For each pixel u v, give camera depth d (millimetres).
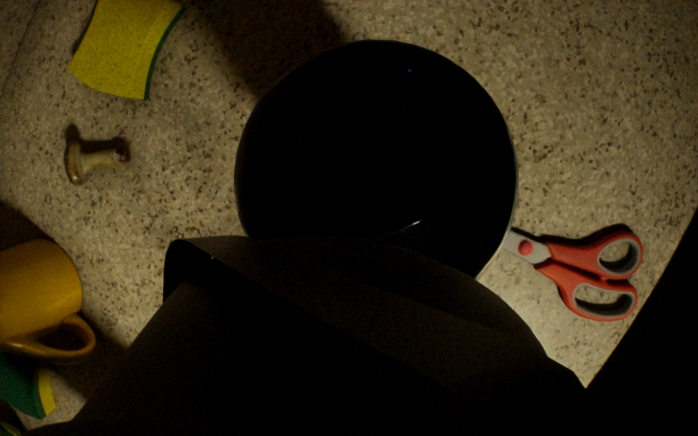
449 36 270
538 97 271
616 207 278
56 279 294
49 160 308
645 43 255
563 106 270
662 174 271
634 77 261
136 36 259
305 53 279
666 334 1201
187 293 54
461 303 52
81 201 312
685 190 270
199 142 296
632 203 277
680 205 273
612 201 278
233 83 287
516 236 281
